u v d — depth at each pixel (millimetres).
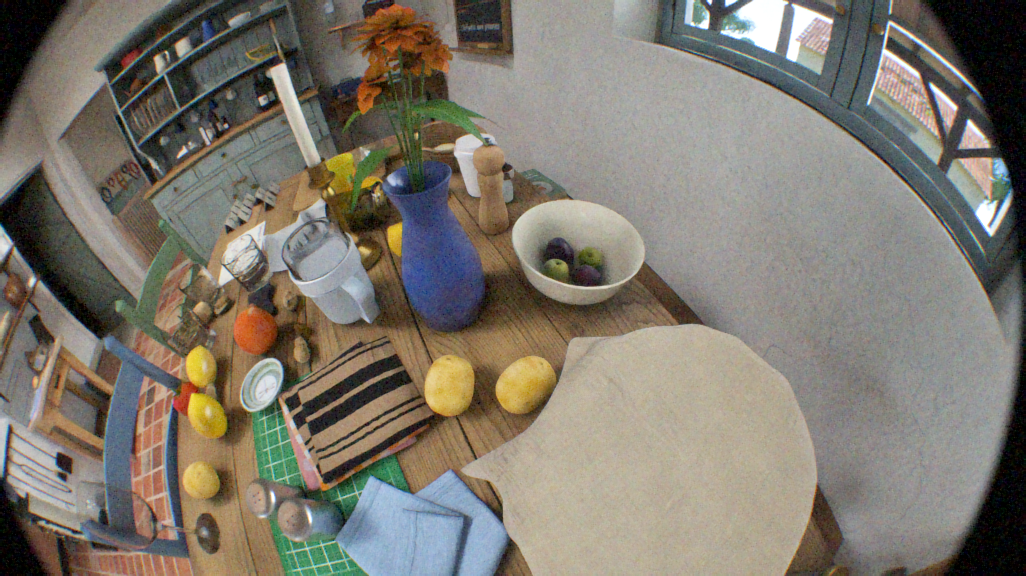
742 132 439
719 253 652
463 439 329
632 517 165
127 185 1328
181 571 467
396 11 137
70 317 598
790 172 374
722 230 615
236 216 705
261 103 1264
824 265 369
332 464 286
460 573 224
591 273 406
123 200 1325
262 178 1591
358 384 360
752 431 186
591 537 155
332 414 334
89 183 726
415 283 340
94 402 675
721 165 536
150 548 120
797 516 118
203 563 177
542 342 402
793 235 426
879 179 184
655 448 195
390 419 332
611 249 458
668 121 608
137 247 1494
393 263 515
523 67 1023
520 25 867
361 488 289
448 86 1844
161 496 699
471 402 357
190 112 1122
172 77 765
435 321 389
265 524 246
